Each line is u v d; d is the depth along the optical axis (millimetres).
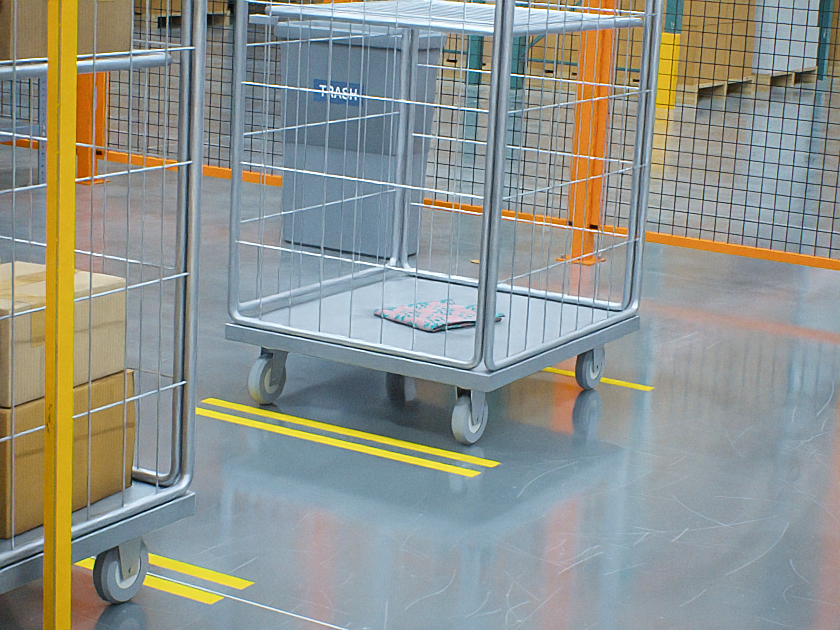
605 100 6329
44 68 2777
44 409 2982
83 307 3054
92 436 3108
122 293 3141
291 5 4235
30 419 2954
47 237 2741
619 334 4700
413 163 6292
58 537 2840
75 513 3089
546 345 4348
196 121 3074
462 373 4150
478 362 4130
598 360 4784
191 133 3082
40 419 2977
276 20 4299
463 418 4208
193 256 3123
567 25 4251
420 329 4508
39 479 2998
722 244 6197
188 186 3114
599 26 4389
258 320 4423
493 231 4050
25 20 2817
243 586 3337
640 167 4714
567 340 4442
